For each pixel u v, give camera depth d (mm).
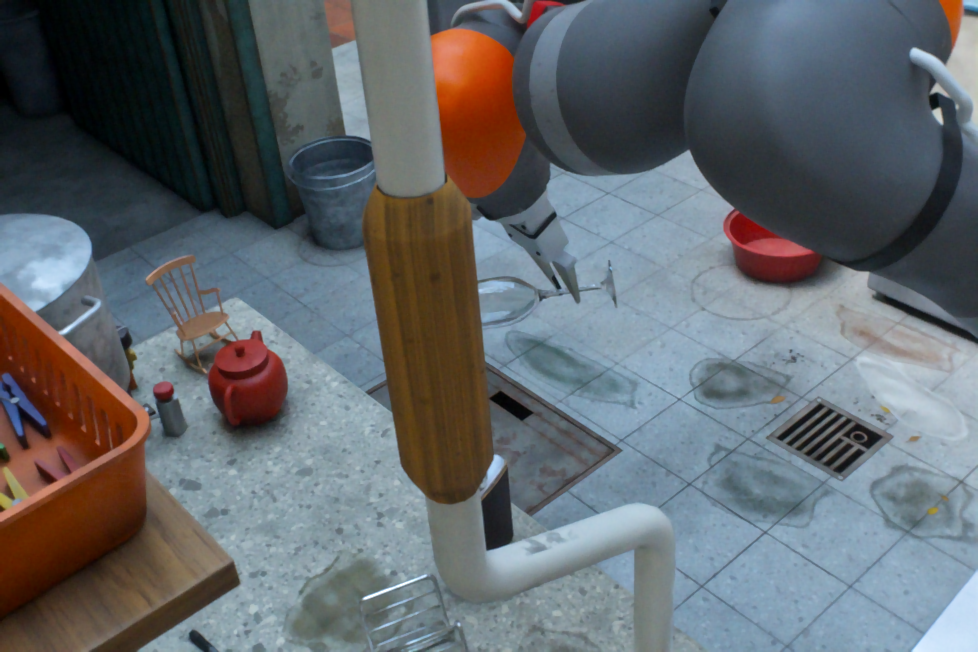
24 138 4075
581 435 2542
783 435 2506
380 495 1216
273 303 3074
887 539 2223
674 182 3444
